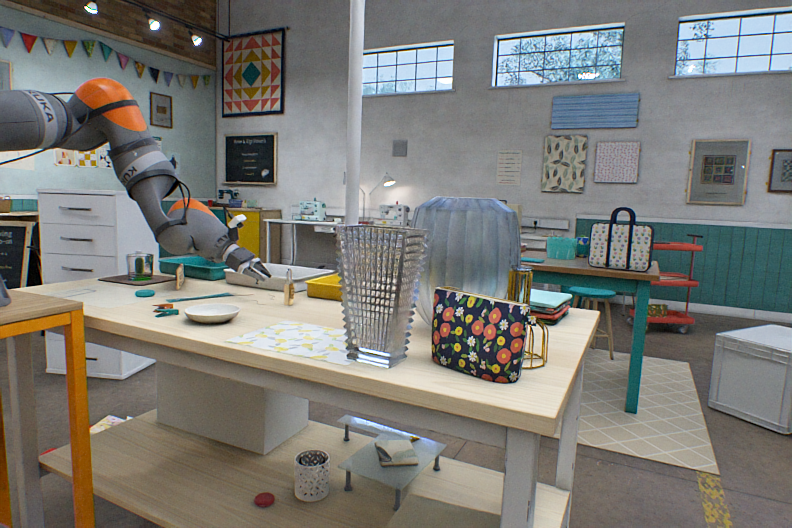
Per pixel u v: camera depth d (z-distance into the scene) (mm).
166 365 1692
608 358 3601
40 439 2149
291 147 7485
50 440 2145
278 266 1772
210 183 8122
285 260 7722
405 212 6256
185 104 7542
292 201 7572
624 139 5484
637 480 2006
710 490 1944
